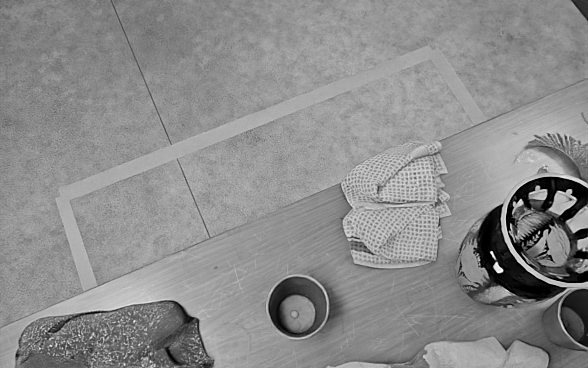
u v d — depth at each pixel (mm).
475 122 2012
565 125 1151
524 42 2151
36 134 1980
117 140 1973
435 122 2011
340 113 2023
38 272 1788
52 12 2189
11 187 1901
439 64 2107
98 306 1000
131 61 2103
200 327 987
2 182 1907
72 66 2092
